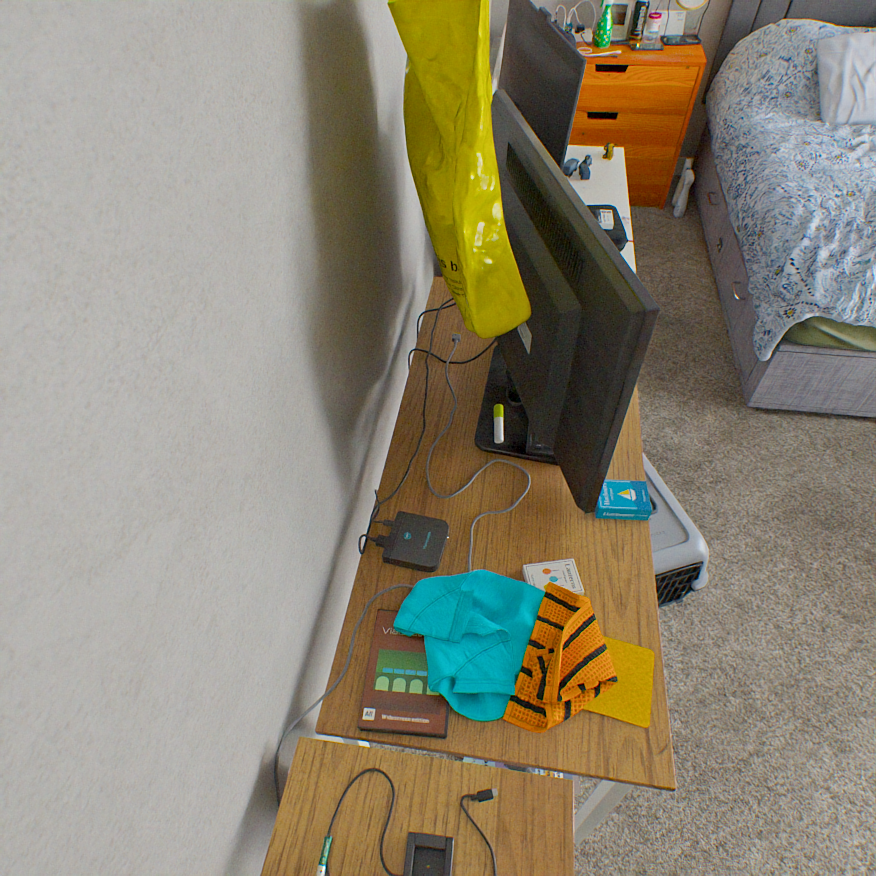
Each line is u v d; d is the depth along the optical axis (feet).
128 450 1.575
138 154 1.502
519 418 4.363
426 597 3.403
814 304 6.220
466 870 2.526
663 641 5.843
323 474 3.323
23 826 1.364
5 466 1.198
